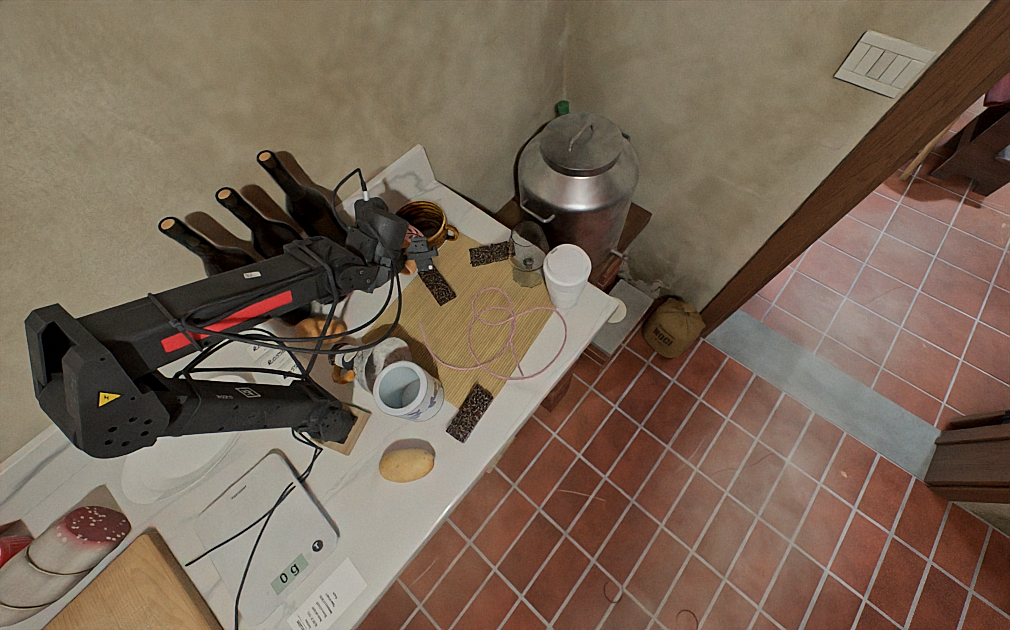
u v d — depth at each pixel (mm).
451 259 826
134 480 640
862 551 1309
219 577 590
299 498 617
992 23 549
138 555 589
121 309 314
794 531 1344
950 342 1615
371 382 684
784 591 1271
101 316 304
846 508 1367
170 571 578
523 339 736
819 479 1412
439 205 899
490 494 1441
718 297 1384
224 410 411
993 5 538
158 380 362
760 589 1277
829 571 1291
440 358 727
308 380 584
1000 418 1315
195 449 671
